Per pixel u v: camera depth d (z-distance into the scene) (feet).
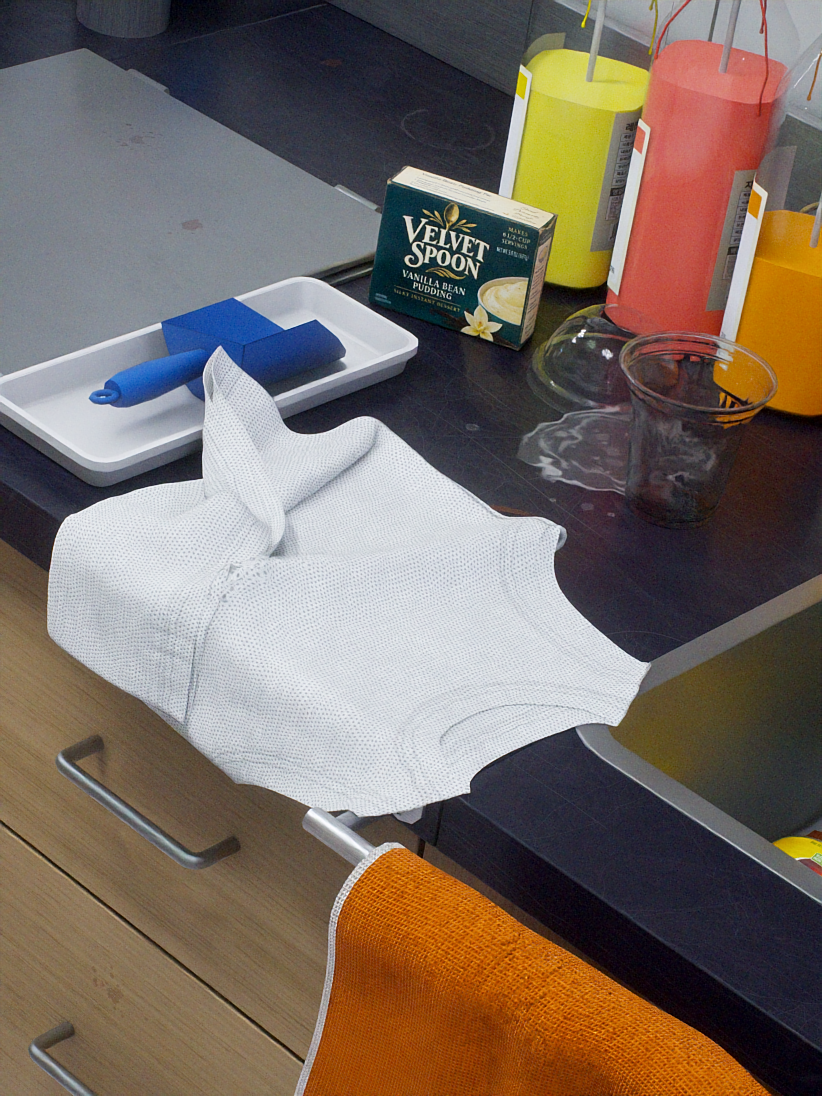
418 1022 4.955
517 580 5.673
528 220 6.364
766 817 6.033
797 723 5.949
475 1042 4.882
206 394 5.865
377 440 6.030
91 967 6.230
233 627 5.421
